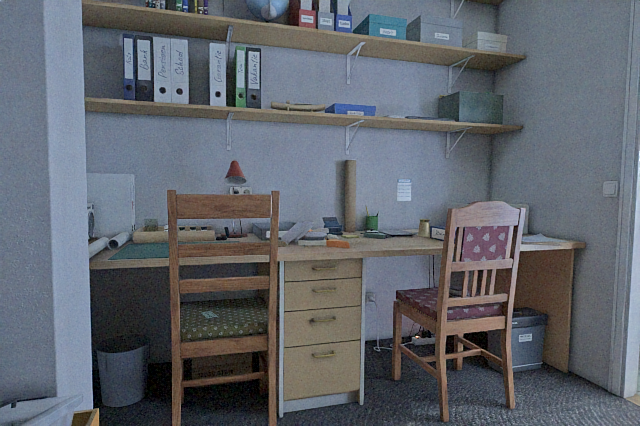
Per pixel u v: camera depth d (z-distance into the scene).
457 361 2.329
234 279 1.568
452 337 2.848
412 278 2.841
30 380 1.058
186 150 2.354
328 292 1.868
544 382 2.201
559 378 2.250
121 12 1.992
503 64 2.760
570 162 2.330
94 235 2.068
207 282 1.542
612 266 2.097
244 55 2.130
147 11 1.977
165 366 2.345
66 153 1.168
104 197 2.069
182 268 2.391
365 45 2.419
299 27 2.191
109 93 2.220
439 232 2.255
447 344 2.720
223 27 2.167
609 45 2.102
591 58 2.199
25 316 1.045
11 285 1.032
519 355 2.314
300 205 2.573
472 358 2.501
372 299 2.680
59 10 1.120
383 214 2.744
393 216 2.766
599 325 2.169
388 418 1.843
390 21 2.361
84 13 2.008
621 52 2.043
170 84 2.036
